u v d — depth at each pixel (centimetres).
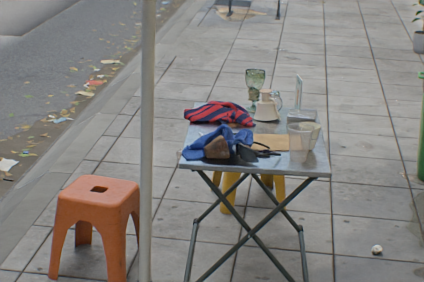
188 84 565.3
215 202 346.3
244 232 347.0
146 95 211.5
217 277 308.9
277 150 284.7
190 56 643.9
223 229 349.2
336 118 504.9
